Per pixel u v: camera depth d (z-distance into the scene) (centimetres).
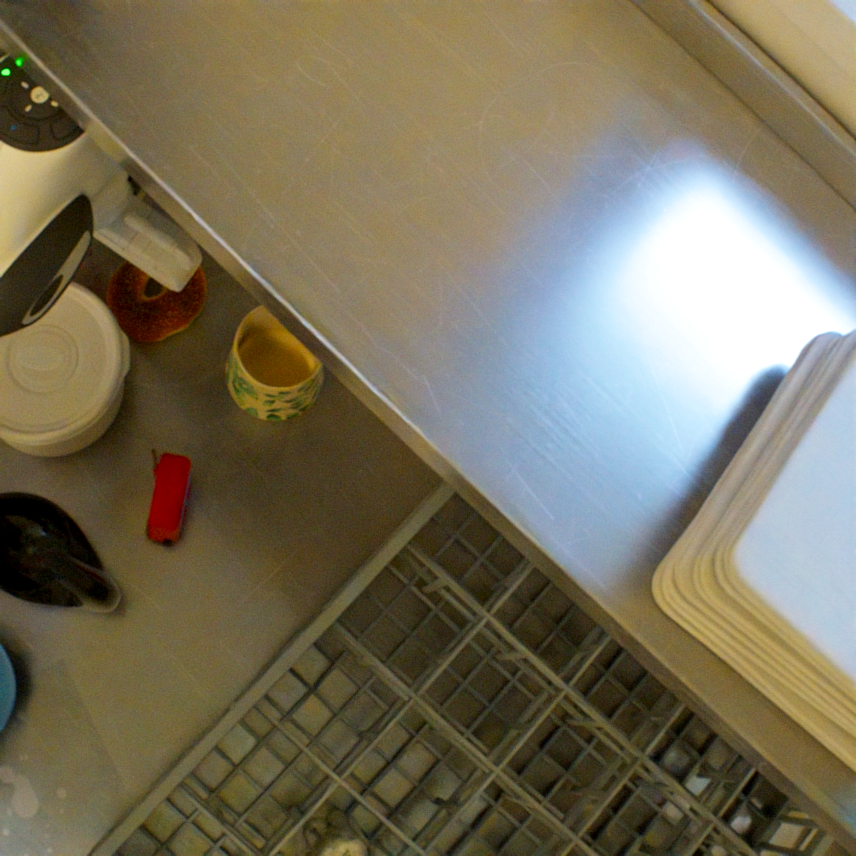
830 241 60.6
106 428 96.7
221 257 53.3
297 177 53.7
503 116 57.6
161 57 53.8
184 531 98.7
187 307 102.0
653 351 55.7
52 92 53.8
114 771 90.8
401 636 100.8
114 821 89.5
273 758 94.7
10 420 87.0
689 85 61.4
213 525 99.5
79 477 97.6
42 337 89.6
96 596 84.9
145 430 100.4
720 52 60.3
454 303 53.8
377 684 98.9
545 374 53.9
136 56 53.5
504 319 54.2
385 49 57.1
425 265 54.0
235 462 101.7
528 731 89.8
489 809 97.1
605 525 52.4
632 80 60.4
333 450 104.3
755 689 51.8
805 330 58.5
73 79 52.3
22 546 93.8
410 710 99.0
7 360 88.4
